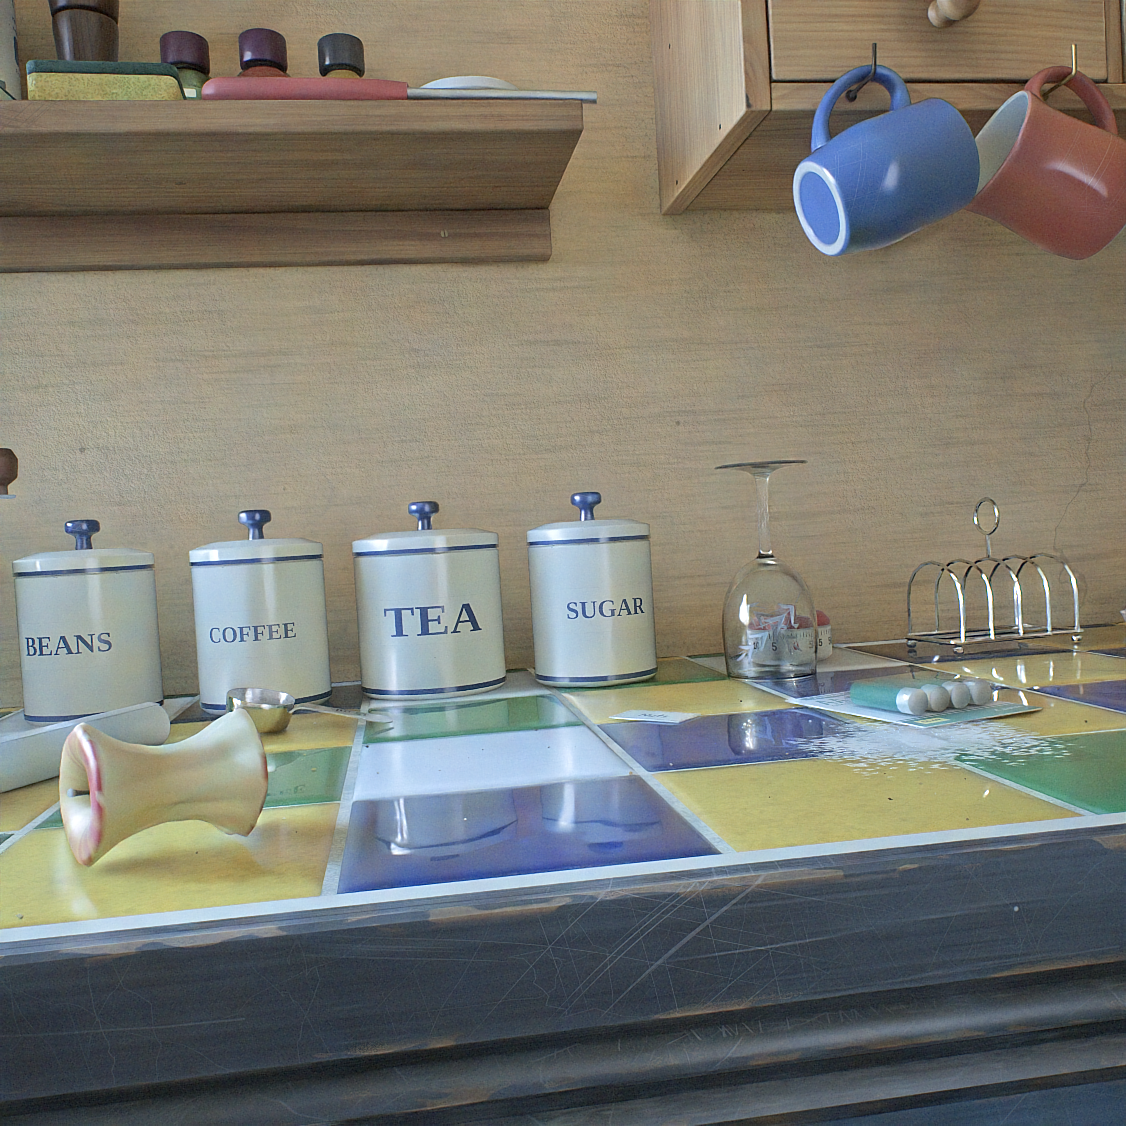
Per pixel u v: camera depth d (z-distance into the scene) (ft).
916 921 1.132
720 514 3.126
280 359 2.936
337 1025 1.048
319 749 1.966
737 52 2.348
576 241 3.046
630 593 2.558
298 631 2.465
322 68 2.772
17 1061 1.005
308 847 1.322
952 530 3.231
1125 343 3.299
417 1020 1.059
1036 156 2.233
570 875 1.146
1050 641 2.904
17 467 2.647
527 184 2.761
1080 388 3.281
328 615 2.970
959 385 3.223
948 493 3.226
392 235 2.907
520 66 3.012
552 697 2.435
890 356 3.190
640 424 3.085
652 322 3.083
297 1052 1.043
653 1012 1.093
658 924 1.092
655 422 3.091
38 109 2.248
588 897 1.084
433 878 1.171
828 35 2.346
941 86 2.393
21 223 2.771
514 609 3.045
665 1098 1.136
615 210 3.060
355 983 1.049
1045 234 2.342
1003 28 2.405
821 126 2.265
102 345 2.869
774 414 3.142
